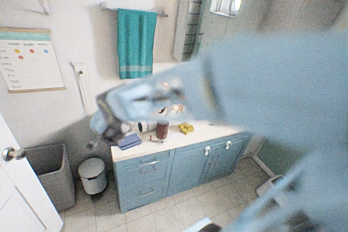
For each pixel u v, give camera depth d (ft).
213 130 4.209
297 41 0.338
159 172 4.221
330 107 0.323
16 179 2.789
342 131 0.324
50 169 4.726
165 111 4.598
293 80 0.349
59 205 4.583
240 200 5.726
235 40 0.443
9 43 2.970
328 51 0.300
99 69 3.853
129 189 4.089
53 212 3.958
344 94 0.302
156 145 3.543
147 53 3.800
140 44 3.591
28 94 3.565
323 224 0.399
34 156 4.321
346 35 0.294
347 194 0.352
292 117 0.377
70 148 4.765
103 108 1.241
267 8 4.374
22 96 3.542
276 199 5.444
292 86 0.355
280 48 0.353
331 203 0.372
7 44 2.967
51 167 4.704
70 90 3.861
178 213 5.116
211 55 0.466
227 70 0.443
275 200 5.902
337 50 0.292
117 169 3.476
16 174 2.780
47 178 3.822
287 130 0.394
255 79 0.403
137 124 4.004
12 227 2.809
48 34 3.114
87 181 4.749
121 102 1.055
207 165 4.996
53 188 4.086
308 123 0.359
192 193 5.697
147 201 4.818
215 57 0.458
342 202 0.357
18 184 2.840
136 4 3.417
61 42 3.279
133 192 4.221
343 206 0.356
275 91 0.382
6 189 2.615
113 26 3.476
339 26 4.251
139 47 3.627
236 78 0.436
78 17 3.164
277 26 4.205
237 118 0.478
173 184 4.824
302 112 0.359
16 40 2.984
